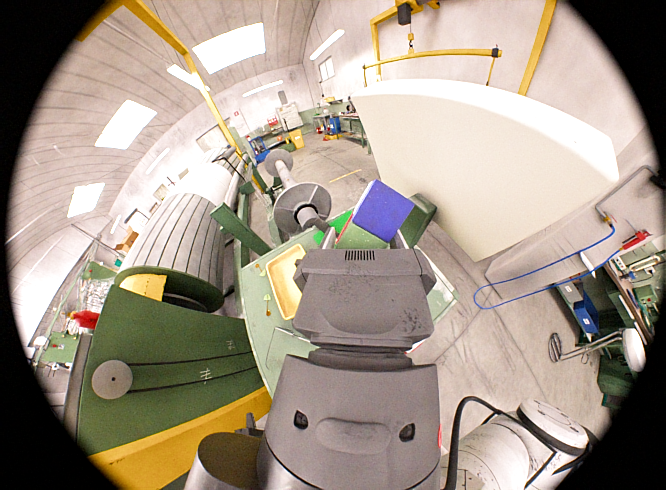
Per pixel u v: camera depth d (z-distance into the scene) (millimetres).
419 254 86
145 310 169
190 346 292
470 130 69
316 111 4852
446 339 747
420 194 254
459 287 961
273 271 413
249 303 363
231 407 149
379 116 166
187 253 600
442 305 265
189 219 731
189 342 300
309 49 1903
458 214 178
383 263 85
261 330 309
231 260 1692
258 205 2359
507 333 501
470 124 64
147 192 2454
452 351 666
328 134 4107
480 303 798
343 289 76
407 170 233
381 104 138
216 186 1256
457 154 106
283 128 4897
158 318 213
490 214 110
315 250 105
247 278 419
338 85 2646
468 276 985
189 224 713
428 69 826
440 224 256
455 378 508
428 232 1377
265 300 363
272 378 223
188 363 226
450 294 273
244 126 3925
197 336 363
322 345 60
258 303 360
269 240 1754
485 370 421
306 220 850
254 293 381
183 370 183
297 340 286
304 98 4172
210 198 1087
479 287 883
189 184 909
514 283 557
